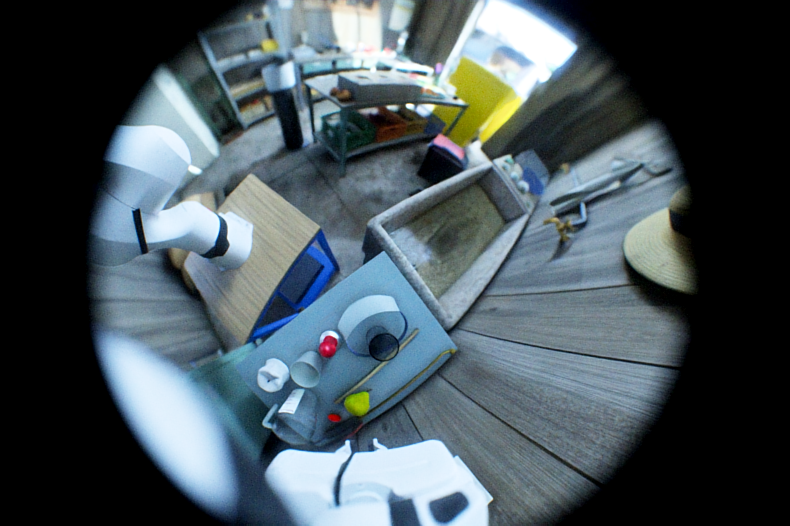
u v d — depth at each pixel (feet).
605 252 0.654
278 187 3.863
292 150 4.090
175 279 1.793
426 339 1.414
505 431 0.443
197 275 0.913
